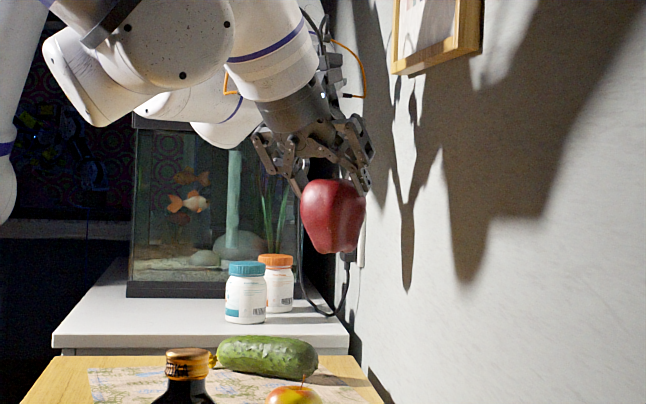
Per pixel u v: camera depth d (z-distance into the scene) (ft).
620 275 1.809
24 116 12.639
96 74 2.937
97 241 15.039
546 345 2.184
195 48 2.576
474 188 2.830
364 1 5.091
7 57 5.417
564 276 2.091
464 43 2.815
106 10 2.523
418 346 3.482
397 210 3.972
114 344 4.464
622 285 1.798
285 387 3.139
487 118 2.726
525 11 2.429
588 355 1.944
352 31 5.493
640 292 1.723
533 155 2.324
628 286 1.773
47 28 14.315
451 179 3.104
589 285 1.953
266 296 4.912
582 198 2.008
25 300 14.831
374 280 4.447
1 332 14.765
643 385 1.696
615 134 1.857
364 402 3.661
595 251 1.930
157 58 2.535
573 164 2.066
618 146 1.841
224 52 2.614
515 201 2.447
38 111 13.088
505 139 2.551
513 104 2.495
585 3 2.035
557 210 2.149
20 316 14.819
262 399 3.639
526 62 2.405
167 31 2.544
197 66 2.579
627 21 1.823
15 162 14.368
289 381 3.940
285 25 3.256
